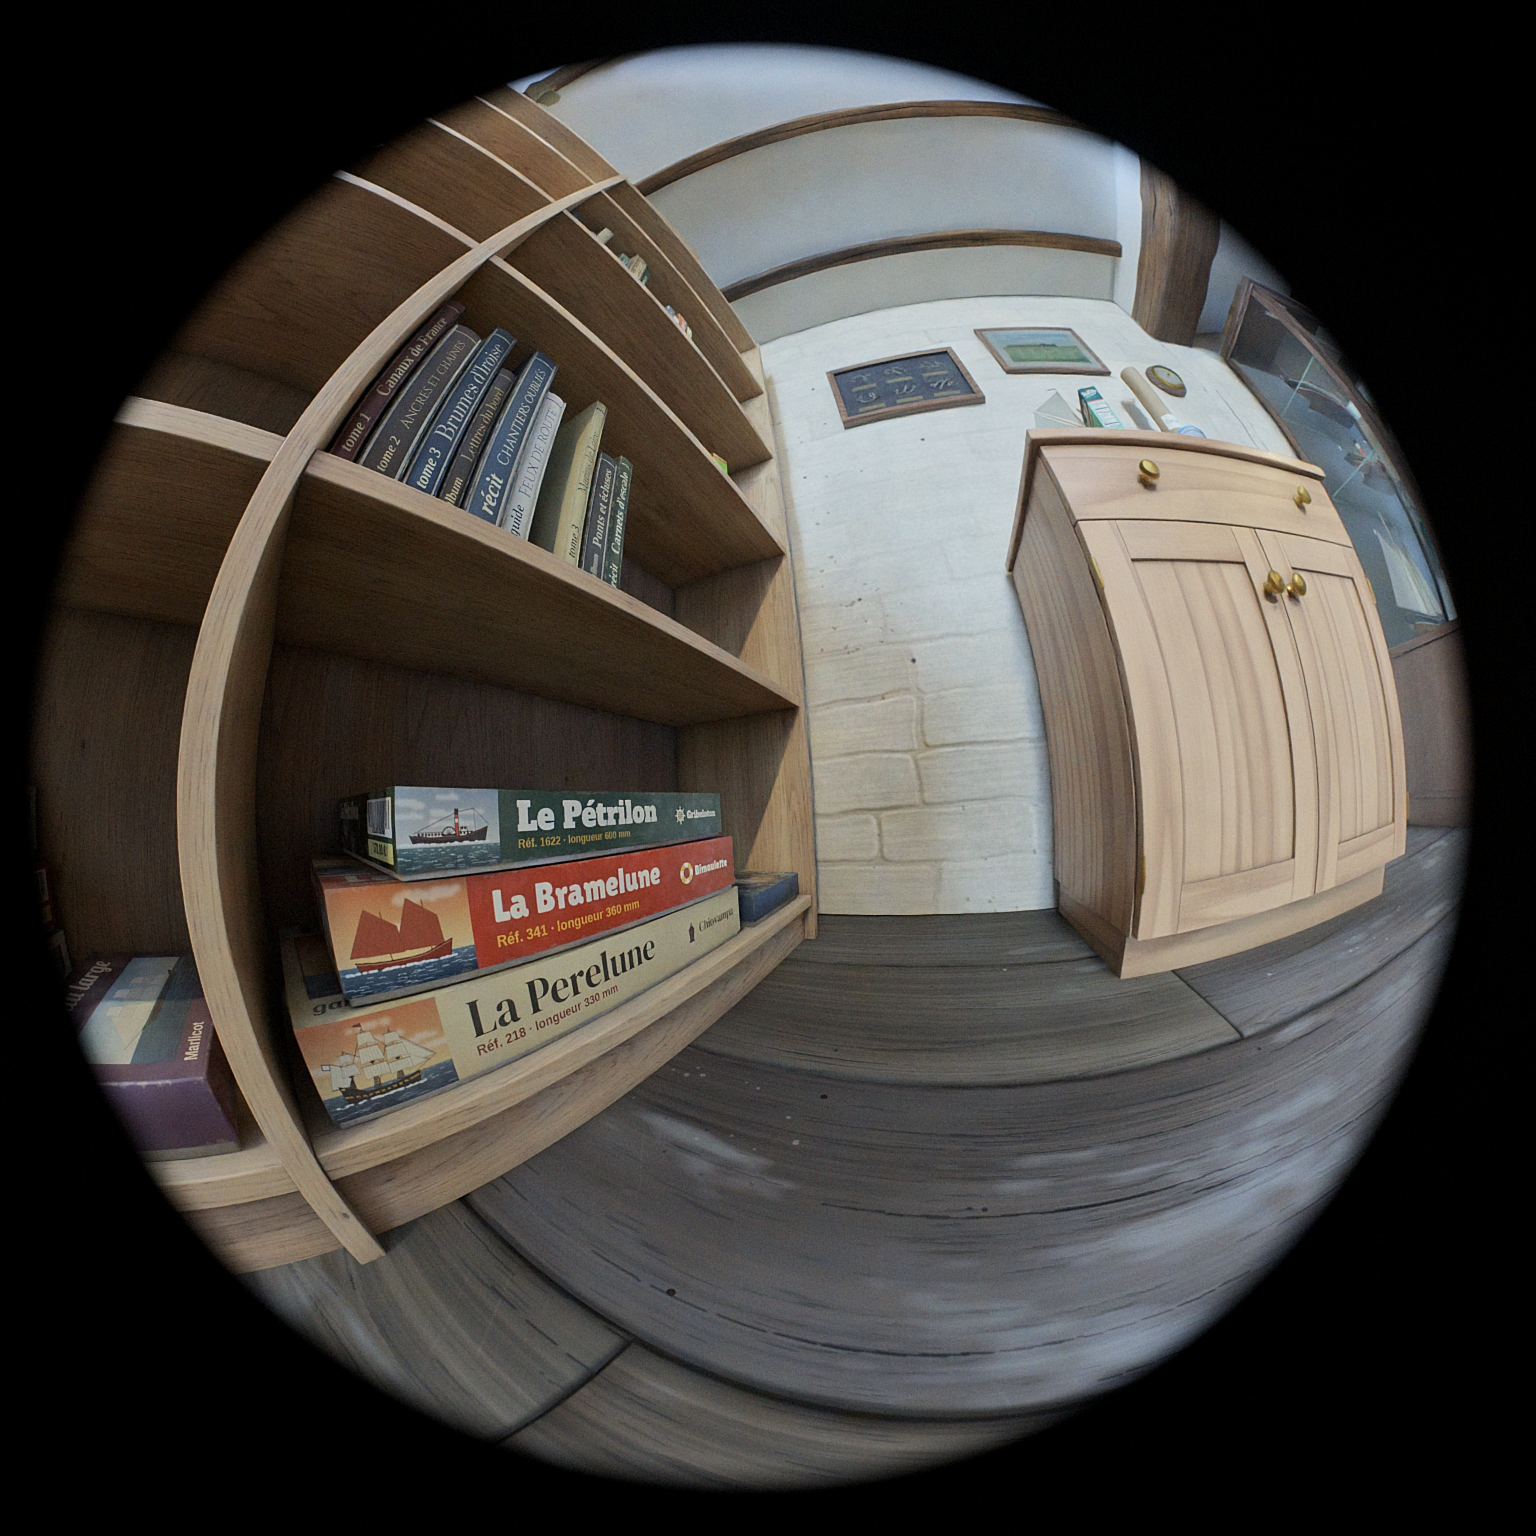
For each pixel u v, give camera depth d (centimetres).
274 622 18.3
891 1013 41.7
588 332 26.3
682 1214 15.2
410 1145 10.6
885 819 85.9
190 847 5.2
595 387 34.4
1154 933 28.7
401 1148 10.0
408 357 12.9
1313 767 16.6
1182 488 25.3
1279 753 20.7
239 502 6.7
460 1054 17.1
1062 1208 9.3
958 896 77.1
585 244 22.3
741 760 82.1
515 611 30.9
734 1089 30.1
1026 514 51.2
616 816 34.3
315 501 10.8
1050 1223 8.7
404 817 17.5
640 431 43.8
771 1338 5.7
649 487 56.4
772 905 61.1
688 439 46.7
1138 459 28.2
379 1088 11.5
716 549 77.2
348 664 30.1
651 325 42.6
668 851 40.2
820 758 92.5
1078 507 34.0
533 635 36.4
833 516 94.0
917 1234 11.7
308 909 23.7
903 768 84.3
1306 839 16.8
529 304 19.4
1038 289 52.4
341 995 13.4
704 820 47.5
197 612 10.5
